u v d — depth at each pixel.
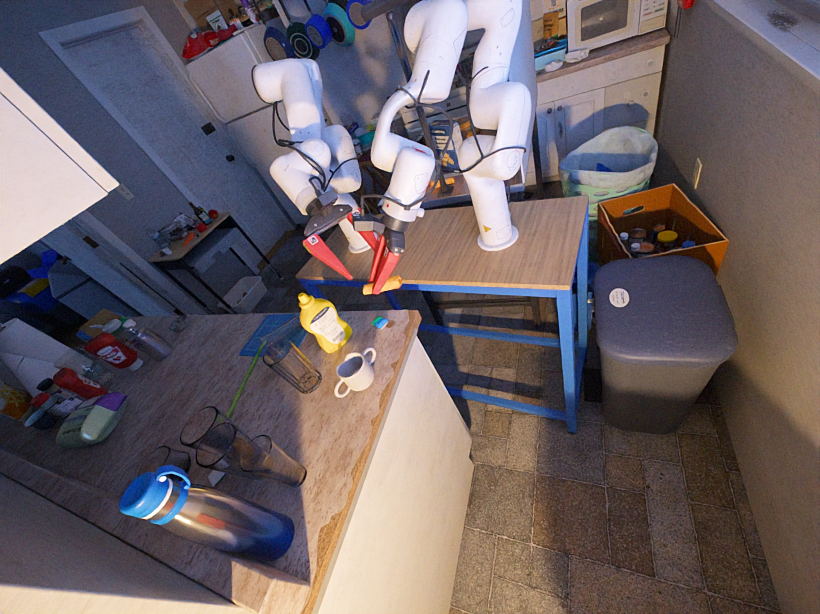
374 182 3.373
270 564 0.608
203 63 2.718
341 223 1.223
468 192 1.347
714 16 1.313
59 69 2.237
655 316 1.011
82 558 0.448
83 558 0.449
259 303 3.135
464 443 1.371
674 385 1.033
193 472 0.819
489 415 1.619
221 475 0.765
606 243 1.598
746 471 1.122
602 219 1.587
